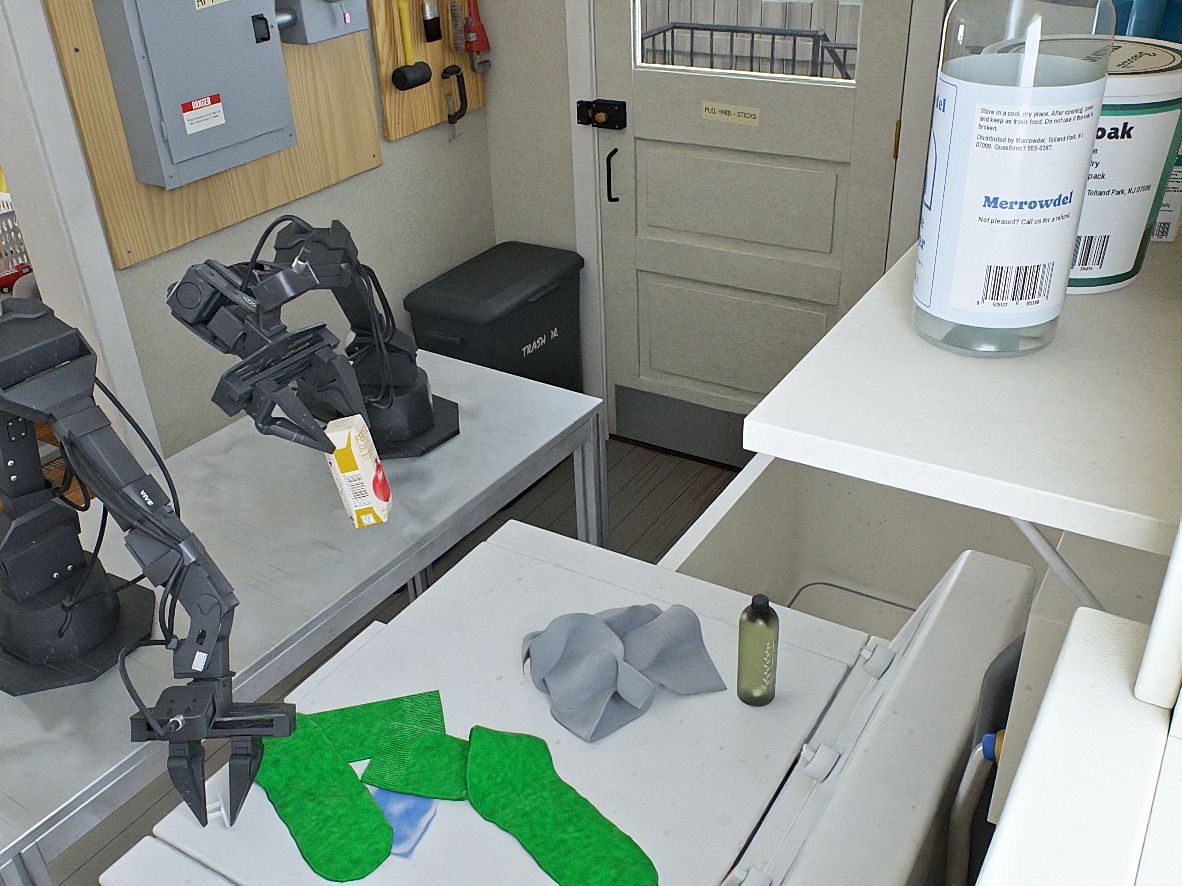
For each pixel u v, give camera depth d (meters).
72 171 2.149
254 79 2.344
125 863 1.063
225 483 1.628
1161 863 0.371
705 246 3.064
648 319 3.284
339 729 1.193
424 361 1.957
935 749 0.939
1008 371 0.609
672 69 2.877
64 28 2.065
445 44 2.983
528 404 1.802
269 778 1.130
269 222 2.629
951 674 1.017
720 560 1.660
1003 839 0.380
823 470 1.908
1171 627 0.411
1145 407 0.568
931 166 0.603
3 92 2.074
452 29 2.948
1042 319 0.609
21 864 1.092
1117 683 0.442
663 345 3.291
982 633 1.064
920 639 1.062
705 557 1.609
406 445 1.684
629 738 1.174
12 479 1.190
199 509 1.570
